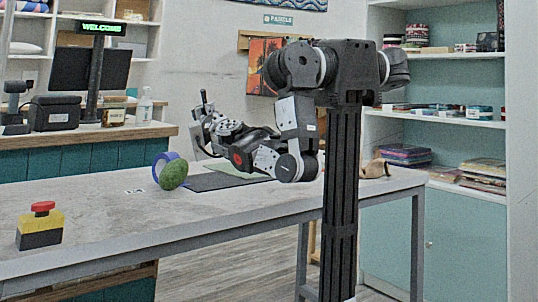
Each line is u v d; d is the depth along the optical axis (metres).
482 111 2.268
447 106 2.590
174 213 1.198
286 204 1.311
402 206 2.458
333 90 1.093
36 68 3.458
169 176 1.395
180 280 2.639
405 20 3.063
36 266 0.923
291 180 0.939
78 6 3.668
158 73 4.046
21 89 2.067
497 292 2.027
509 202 2.038
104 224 1.106
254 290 2.532
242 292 2.507
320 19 5.302
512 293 1.990
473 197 2.180
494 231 2.072
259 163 0.987
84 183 1.494
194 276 2.692
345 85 1.108
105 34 2.227
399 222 2.458
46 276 0.940
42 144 1.745
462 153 2.631
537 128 2.257
